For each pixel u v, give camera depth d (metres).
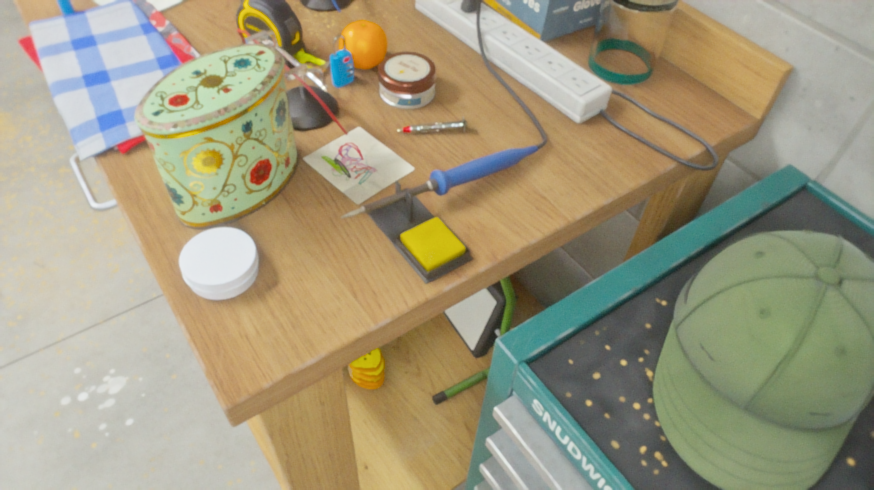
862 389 0.490
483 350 1.203
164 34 0.827
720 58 0.772
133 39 0.804
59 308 1.620
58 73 0.753
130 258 1.731
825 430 0.522
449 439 1.221
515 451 0.626
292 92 0.741
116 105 0.720
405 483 1.165
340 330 0.556
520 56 0.776
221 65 0.583
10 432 1.409
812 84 0.714
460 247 0.599
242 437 1.420
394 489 1.157
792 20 0.702
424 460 1.193
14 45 2.343
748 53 0.739
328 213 0.644
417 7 0.893
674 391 0.542
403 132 0.728
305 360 0.536
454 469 1.184
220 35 0.841
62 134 2.041
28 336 1.565
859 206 0.728
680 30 0.802
